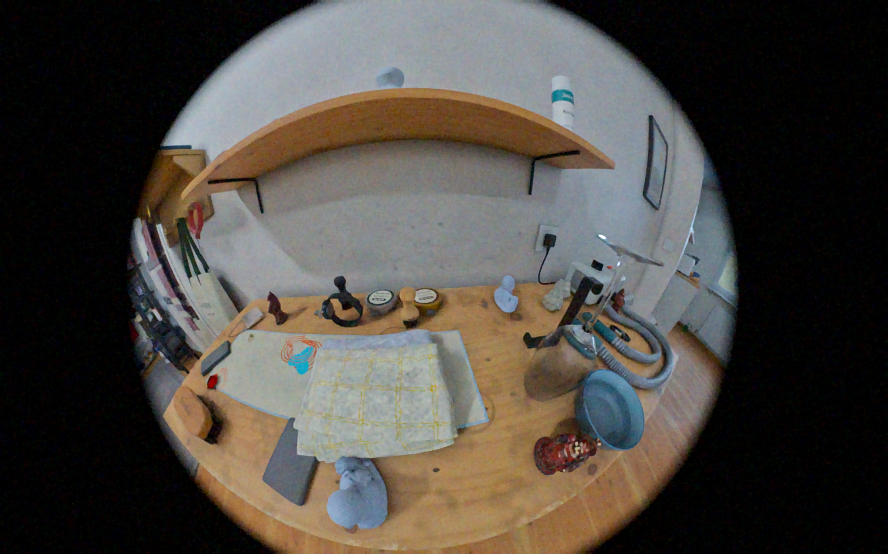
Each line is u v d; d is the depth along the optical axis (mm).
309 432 114
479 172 308
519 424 148
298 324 298
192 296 299
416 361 189
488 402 182
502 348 263
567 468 63
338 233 344
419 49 122
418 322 325
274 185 241
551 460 81
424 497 83
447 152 279
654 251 500
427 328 311
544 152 229
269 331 265
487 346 269
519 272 470
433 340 283
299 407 150
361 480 78
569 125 159
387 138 236
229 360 166
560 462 73
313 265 376
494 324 317
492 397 188
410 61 142
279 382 173
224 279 323
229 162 91
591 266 353
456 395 194
